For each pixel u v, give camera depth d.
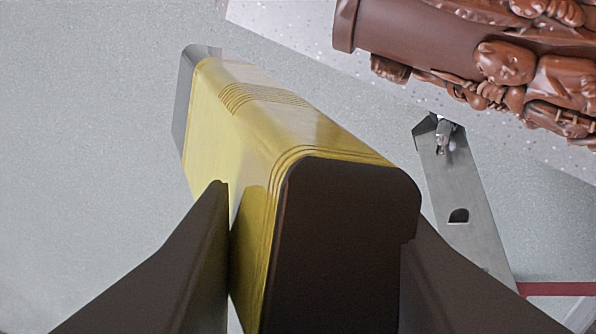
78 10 1.665
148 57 1.681
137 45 1.671
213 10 1.556
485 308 0.093
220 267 0.122
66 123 1.887
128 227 2.048
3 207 2.173
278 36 0.410
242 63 0.211
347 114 1.603
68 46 1.736
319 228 0.108
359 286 0.111
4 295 2.450
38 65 1.801
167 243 0.110
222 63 0.201
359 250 0.110
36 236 2.205
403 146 1.606
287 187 0.105
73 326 0.089
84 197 2.033
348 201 0.108
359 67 0.405
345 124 1.620
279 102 0.151
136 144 1.853
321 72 1.562
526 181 1.560
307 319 0.110
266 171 0.116
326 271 0.109
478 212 1.287
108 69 1.739
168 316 0.091
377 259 0.111
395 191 0.109
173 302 0.094
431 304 0.095
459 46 0.281
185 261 0.105
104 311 0.092
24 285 2.378
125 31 1.659
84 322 0.090
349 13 0.283
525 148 0.402
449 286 0.098
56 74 1.800
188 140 0.206
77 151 1.935
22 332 2.552
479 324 0.089
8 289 2.421
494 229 1.248
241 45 1.585
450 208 1.317
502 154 1.540
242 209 0.130
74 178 2.000
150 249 2.074
